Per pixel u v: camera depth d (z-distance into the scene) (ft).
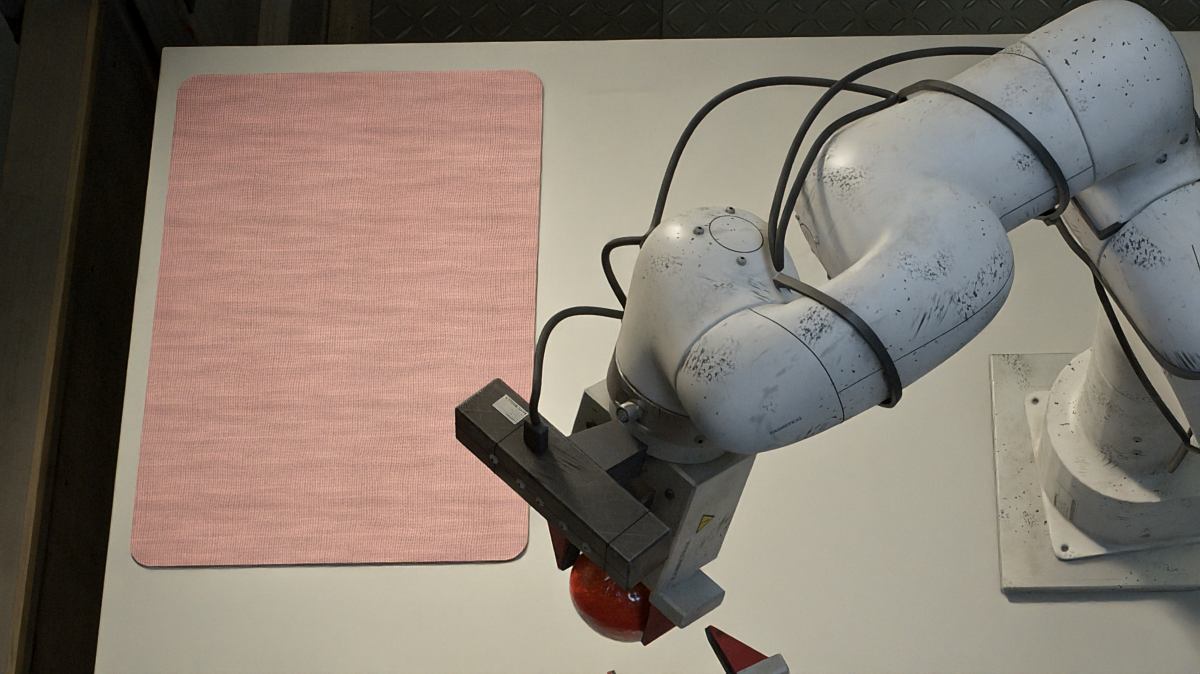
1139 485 5.127
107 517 6.658
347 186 5.738
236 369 5.545
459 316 5.599
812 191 3.717
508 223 5.697
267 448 5.465
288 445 5.468
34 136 6.446
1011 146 3.665
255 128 5.803
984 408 5.511
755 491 5.429
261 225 5.696
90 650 6.484
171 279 5.639
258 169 5.758
